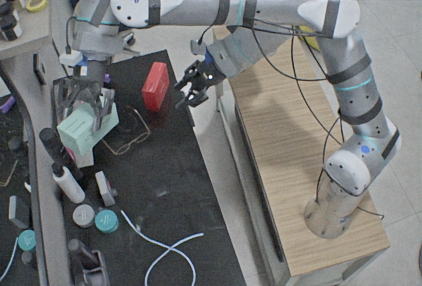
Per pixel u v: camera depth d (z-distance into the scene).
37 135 1.095
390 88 2.340
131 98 1.332
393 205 1.919
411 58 2.480
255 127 1.477
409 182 1.984
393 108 2.255
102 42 0.797
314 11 0.717
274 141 1.441
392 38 2.588
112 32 0.823
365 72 0.851
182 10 0.707
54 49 1.622
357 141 0.940
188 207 1.110
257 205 1.800
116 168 1.186
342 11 0.720
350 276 1.519
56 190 1.145
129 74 1.392
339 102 0.923
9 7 0.872
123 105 1.317
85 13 0.789
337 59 0.841
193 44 0.954
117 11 0.682
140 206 1.116
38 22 0.908
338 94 0.905
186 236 1.063
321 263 1.188
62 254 1.015
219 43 0.936
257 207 1.794
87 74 0.833
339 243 1.220
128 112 1.300
